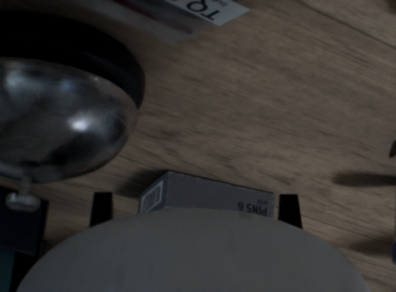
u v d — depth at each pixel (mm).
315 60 437
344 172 552
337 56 433
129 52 439
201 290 188
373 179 559
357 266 708
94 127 417
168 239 201
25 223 600
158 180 570
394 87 457
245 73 451
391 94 463
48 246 700
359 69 443
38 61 404
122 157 547
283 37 421
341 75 449
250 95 471
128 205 616
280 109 483
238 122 499
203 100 479
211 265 195
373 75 447
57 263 204
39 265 209
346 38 419
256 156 537
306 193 583
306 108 481
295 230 214
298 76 452
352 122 493
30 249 599
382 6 395
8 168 424
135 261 196
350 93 464
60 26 409
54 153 417
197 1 370
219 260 196
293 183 570
